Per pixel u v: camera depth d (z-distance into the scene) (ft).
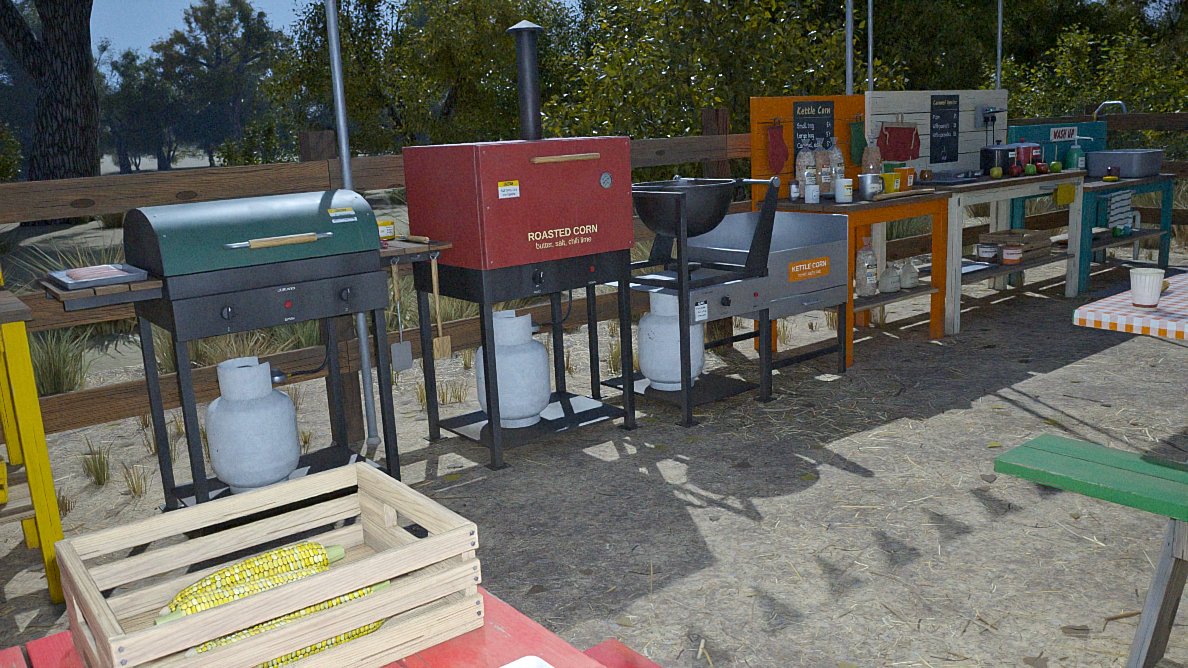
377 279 10.792
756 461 11.976
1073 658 7.287
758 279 13.974
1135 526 9.520
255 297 9.951
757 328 17.679
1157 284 7.771
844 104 18.178
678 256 13.087
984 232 23.083
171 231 9.561
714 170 17.280
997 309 20.305
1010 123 23.180
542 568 9.334
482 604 3.321
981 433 12.562
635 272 24.726
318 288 10.370
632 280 13.959
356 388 13.432
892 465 11.591
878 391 14.725
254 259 9.993
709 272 15.289
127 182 11.126
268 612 2.831
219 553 3.609
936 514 10.103
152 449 13.600
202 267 9.669
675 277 14.944
